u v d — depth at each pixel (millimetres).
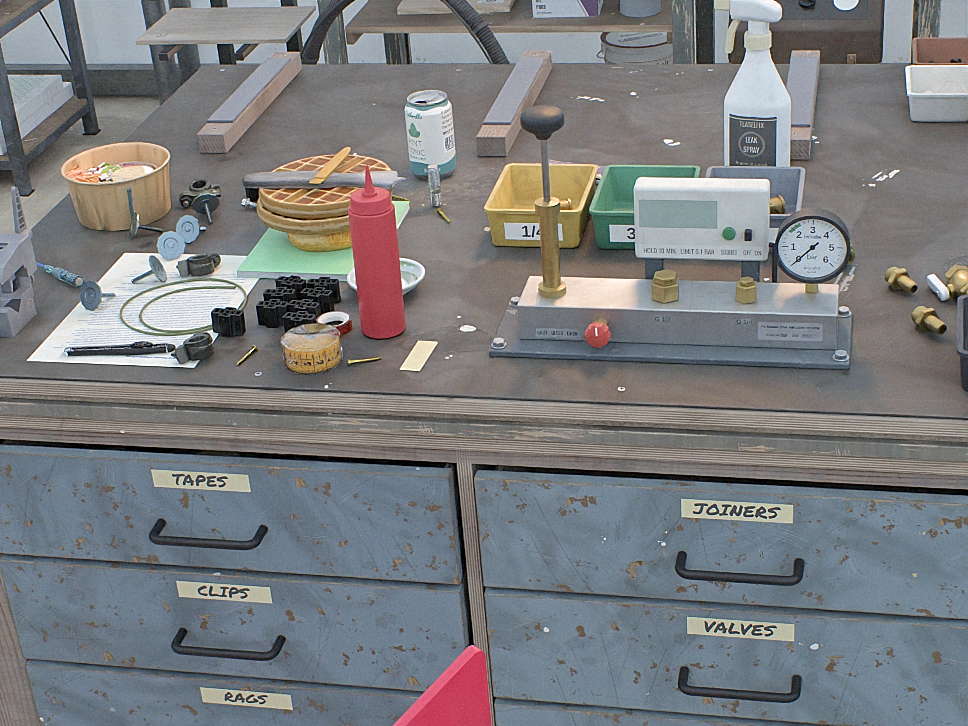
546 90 2668
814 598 1863
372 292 1931
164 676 2129
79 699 2180
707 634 1917
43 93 5096
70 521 2035
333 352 1903
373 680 2058
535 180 2261
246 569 2014
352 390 1861
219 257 2165
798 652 1903
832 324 1829
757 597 1878
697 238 1898
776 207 2139
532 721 2036
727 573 1826
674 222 1894
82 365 1960
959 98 2401
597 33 5226
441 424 1853
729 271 2052
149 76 5548
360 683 2065
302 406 1878
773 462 1796
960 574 1808
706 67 2708
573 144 2457
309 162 2248
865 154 2344
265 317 2003
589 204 2203
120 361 1959
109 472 1986
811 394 1781
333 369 1907
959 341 1755
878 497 1789
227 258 2191
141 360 1958
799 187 2123
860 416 1742
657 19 4252
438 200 2282
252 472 1941
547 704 2028
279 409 1900
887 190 2230
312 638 2045
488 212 2134
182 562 2030
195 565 2028
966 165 2284
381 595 1990
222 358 1950
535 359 1892
